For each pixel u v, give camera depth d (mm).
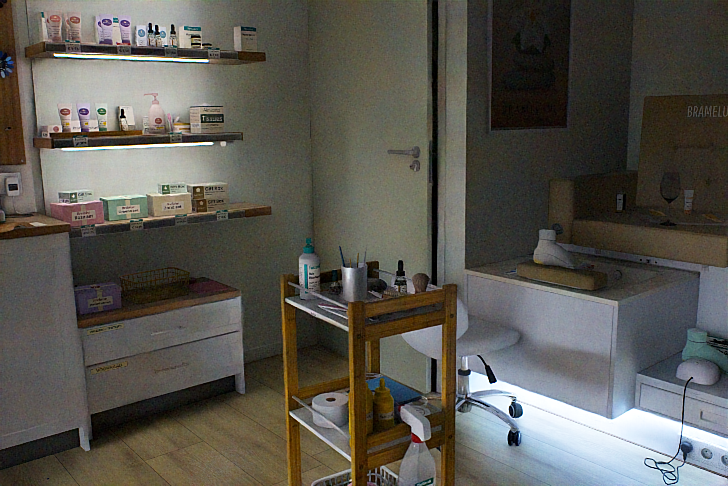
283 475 2459
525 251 3237
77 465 2543
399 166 3100
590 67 3391
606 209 3393
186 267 3318
